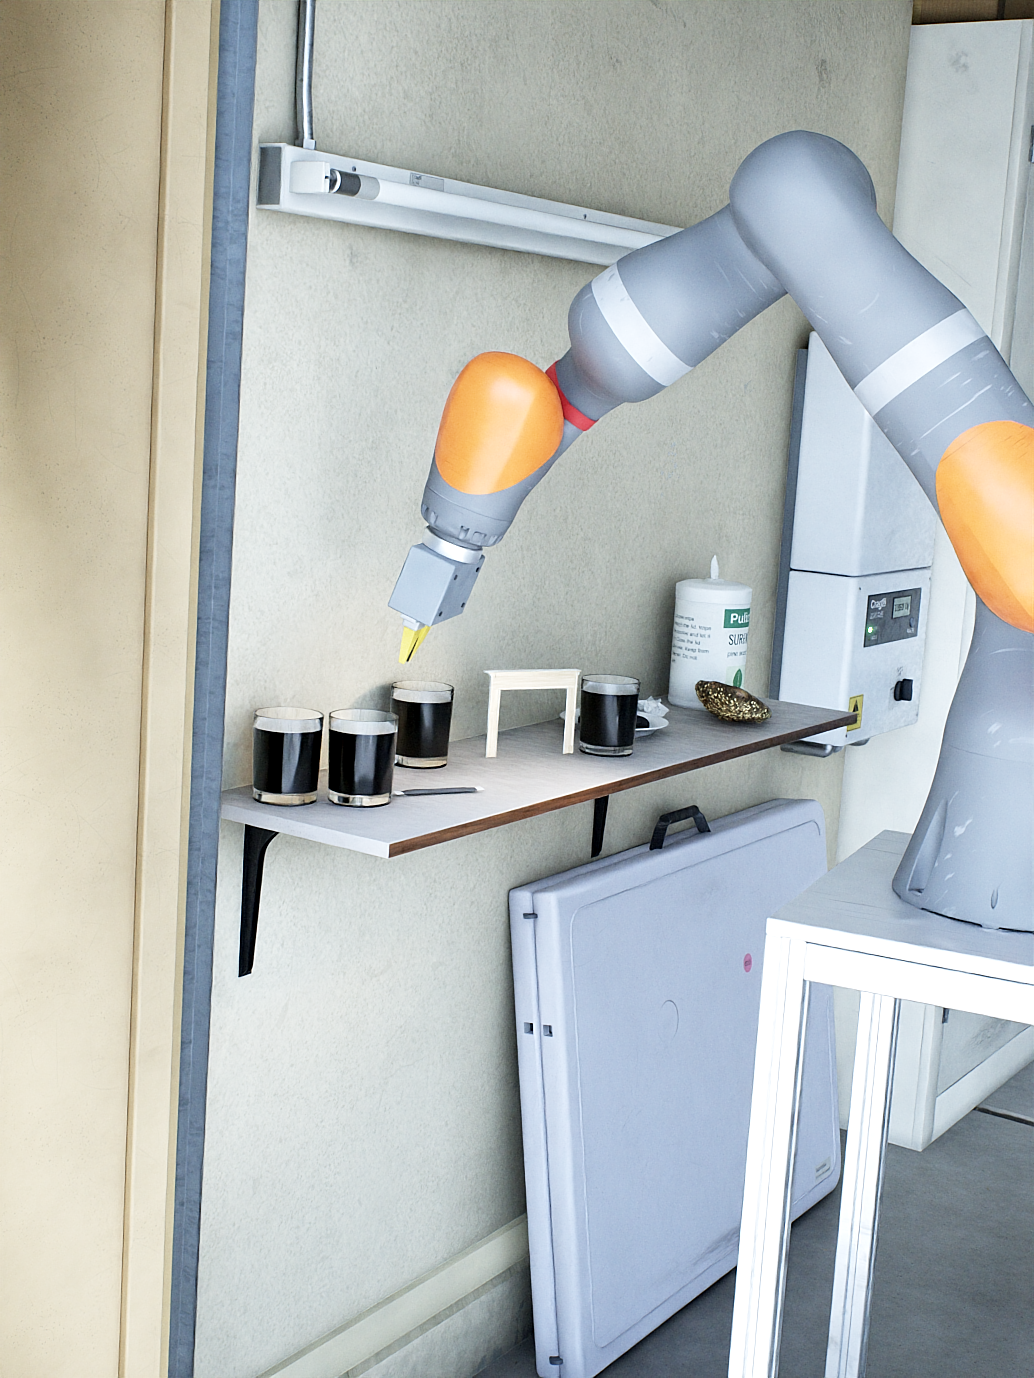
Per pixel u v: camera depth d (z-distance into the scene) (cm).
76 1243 165.4
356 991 240.9
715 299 188.4
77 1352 167.4
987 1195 345.1
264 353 210.2
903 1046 363.4
